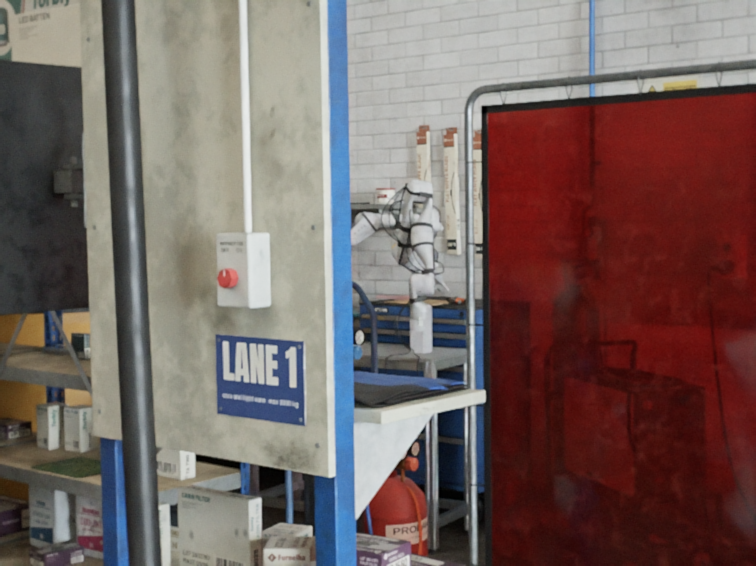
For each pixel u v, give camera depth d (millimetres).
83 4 2837
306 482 4012
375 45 6321
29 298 2941
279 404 2492
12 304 2906
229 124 2543
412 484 4201
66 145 3037
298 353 2448
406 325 5666
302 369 2443
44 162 2988
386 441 2580
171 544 4274
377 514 4112
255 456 2550
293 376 2461
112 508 2907
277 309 2483
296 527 3013
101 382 2877
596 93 5501
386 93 6292
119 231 2544
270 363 2502
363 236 5562
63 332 4181
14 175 2924
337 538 2440
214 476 4206
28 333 5448
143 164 2731
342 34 2407
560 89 5620
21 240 2931
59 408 4751
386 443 2580
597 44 5483
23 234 2936
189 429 2682
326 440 2415
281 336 2480
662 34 5277
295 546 2767
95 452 4661
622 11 5394
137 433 2557
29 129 2960
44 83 2997
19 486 5492
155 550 2576
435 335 5525
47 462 4491
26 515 5021
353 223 6491
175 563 3092
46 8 8139
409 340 5659
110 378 2854
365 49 6367
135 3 2716
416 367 5050
